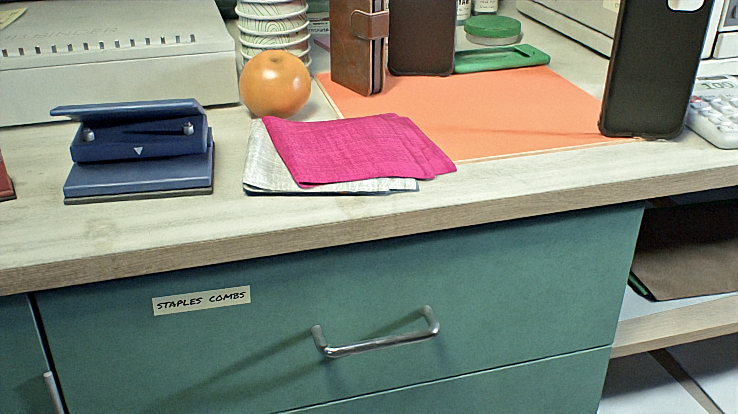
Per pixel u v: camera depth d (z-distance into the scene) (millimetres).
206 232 514
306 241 529
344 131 640
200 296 547
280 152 598
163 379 577
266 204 550
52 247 496
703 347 1084
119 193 552
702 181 611
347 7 724
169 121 605
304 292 573
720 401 985
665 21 605
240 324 571
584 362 712
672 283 834
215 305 555
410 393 665
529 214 576
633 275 853
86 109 512
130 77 682
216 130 678
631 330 771
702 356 1066
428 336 585
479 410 704
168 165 575
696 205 1002
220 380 594
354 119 665
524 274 630
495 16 959
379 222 539
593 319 685
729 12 751
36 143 651
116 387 567
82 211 541
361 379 638
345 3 724
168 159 585
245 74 669
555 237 619
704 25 602
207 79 704
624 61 627
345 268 572
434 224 554
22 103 664
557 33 973
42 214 537
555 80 795
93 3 834
